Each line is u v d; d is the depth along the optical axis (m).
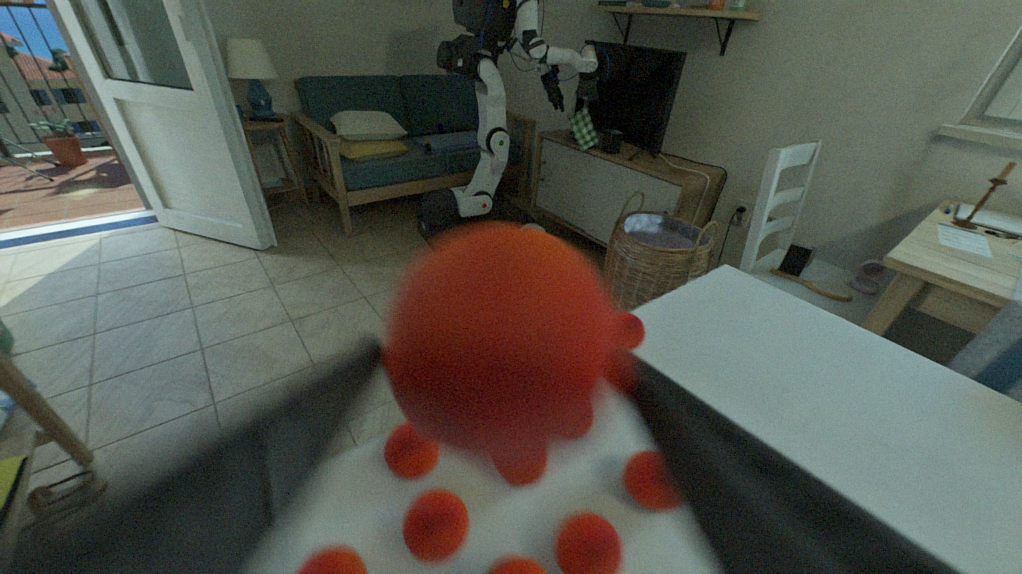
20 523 0.877
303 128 2.530
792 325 0.661
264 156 2.575
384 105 2.682
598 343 0.077
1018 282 0.882
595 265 2.342
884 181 1.515
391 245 2.377
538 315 0.072
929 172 1.413
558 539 0.332
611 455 0.437
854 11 1.433
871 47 1.428
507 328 0.070
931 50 1.320
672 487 0.065
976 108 1.345
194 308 1.774
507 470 0.379
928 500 0.417
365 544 0.347
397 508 0.374
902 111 1.418
